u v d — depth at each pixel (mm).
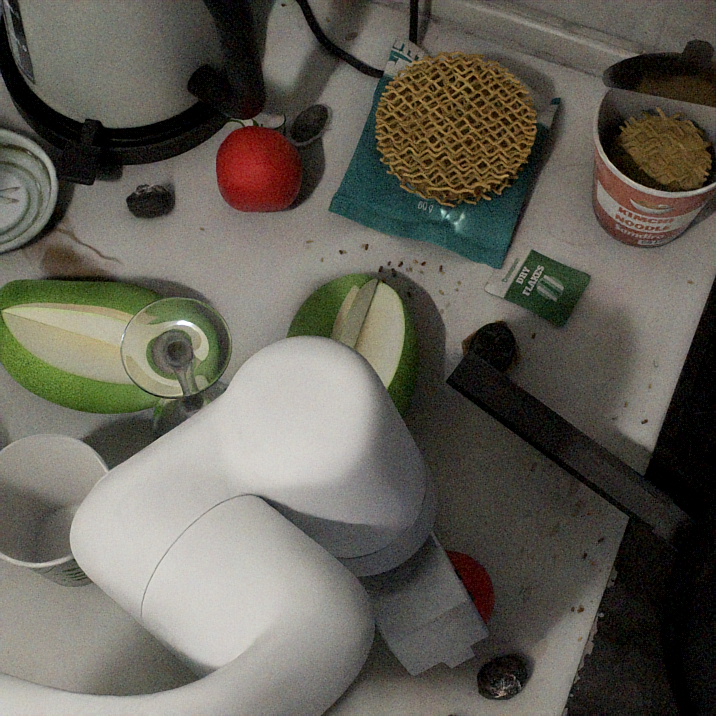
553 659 945
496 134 1025
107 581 651
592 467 928
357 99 1093
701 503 976
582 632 951
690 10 1015
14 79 1077
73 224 1057
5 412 1006
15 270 1044
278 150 1009
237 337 1025
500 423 1002
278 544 629
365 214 1050
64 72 1001
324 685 615
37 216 1044
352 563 730
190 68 1021
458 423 1002
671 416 998
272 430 645
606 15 1053
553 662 944
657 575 959
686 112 1016
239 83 963
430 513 742
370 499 674
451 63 1044
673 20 1031
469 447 996
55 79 1013
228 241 1051
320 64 1103
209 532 630
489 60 1043
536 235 1052
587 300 1034
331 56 1106
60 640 951
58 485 946
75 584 951
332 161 1074
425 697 937
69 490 955
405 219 1048
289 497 652
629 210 991
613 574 959
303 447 638
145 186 1052
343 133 1082
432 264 1044
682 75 923
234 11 900
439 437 998
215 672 577
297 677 597
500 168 1016
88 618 955
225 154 1013
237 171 1008
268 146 1008
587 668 938
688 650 937
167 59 999
